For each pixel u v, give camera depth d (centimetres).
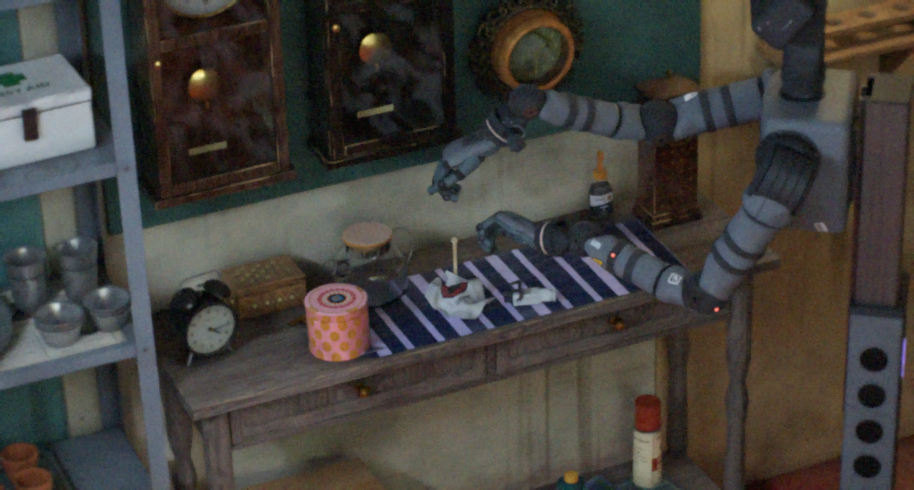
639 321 448.9
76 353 404.1
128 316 414.4
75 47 410.8
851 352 421.9
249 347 427.5
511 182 461.8
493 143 425.3
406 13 432.8
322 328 419.7
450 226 460.4
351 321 419.3
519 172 461.6
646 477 485.3
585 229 422.8
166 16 407.2
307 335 430.5
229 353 425.9
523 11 440.1
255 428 422.7
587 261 450.5
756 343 505.3
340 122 426.3
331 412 428.0
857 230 412.1
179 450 445.3
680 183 458.9
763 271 449.6
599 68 457.4
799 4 391.1
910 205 506.8
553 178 465.5
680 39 462.3
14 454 430.8
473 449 485.9
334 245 451.3
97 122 403.4
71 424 444.2
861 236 412.1
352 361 422.3
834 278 506.6
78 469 434.6
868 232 411.5
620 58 458.4
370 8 418.4
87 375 441.1
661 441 483.6
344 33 429.3
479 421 483.5
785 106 403.7
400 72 437.9
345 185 446.7
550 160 463.4
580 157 466.0
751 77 474.9
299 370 420.2
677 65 464.6
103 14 377.4
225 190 422.5
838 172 400.9
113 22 378.7
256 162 429.6
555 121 424.6
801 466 526.2
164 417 452.0
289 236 446.4
